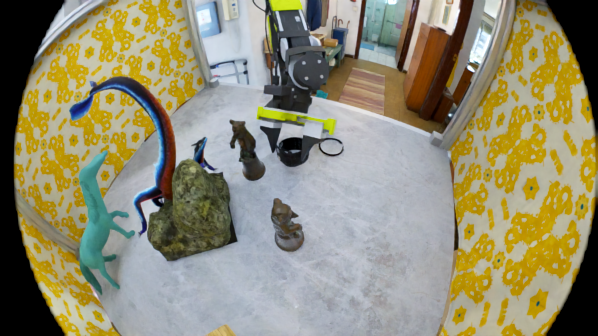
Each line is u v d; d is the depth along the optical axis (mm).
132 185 419
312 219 385
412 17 2114
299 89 341
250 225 374
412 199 410
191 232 267
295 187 433
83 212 276
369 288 292
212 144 520
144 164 472
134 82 131
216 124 578
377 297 279
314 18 1736
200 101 682
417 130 576
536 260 69
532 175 134
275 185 436
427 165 476
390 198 414
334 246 349
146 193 238
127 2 185
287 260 331
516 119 182
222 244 323
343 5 2474
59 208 156
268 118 398
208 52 1160
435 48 1407
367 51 3758
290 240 302
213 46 1131
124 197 390
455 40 1133
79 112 86
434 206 395
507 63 188
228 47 1177
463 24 929
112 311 163
